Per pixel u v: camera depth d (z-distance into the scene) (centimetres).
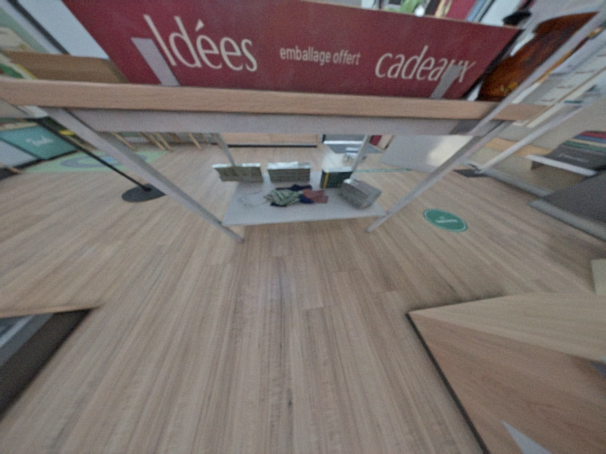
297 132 27.0
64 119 20.9
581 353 20.7
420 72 20.8
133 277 64.9
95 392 40.7
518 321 33.6
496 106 25.3
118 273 66.0
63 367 44.0
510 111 26.4
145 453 34.3
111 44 15.6
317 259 75.5
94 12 13.8
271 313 56.6
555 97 121.6
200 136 212.2
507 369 27.8
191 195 114.5
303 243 83.0
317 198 75.3
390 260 76.8
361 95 22.6
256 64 18.2
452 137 132.3
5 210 93.8
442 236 91.5
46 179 124.1
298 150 209.9
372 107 23.2
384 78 20.9
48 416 37.5
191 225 90.2
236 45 16.6
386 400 41.6
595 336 24.3
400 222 100.0
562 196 103.8
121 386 41.7
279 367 45.7
